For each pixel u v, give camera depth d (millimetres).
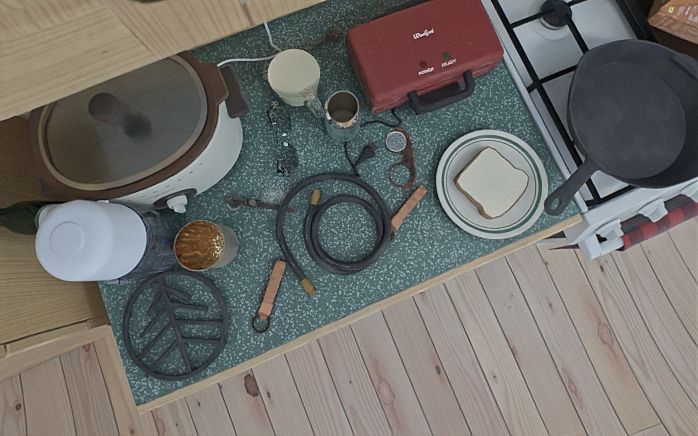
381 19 743
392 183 781
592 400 1558
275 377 1556
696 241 1680
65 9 222
